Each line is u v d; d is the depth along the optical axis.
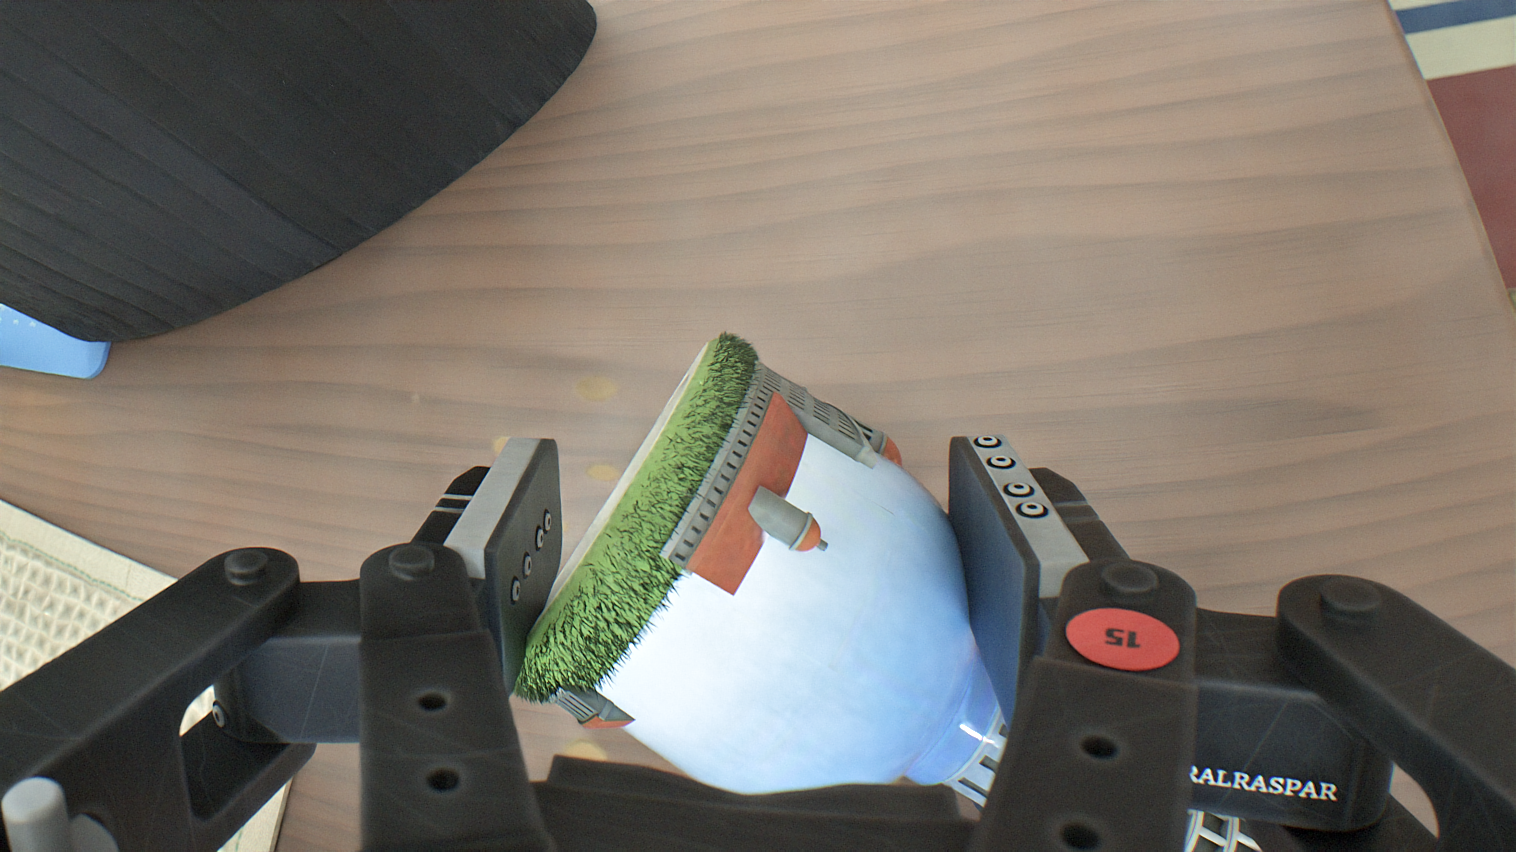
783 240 0.194
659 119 0.228
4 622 0.240
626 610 0.093
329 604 0.091
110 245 0.225
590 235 0.221
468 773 0.052
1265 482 0.116
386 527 0.206
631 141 0.229
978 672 0.089
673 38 0.238
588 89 0.244
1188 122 0.155
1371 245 0.123
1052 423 0.144
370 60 0.205
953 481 0.100
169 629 0.080
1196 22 0.163
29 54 0.172
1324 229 0.130
